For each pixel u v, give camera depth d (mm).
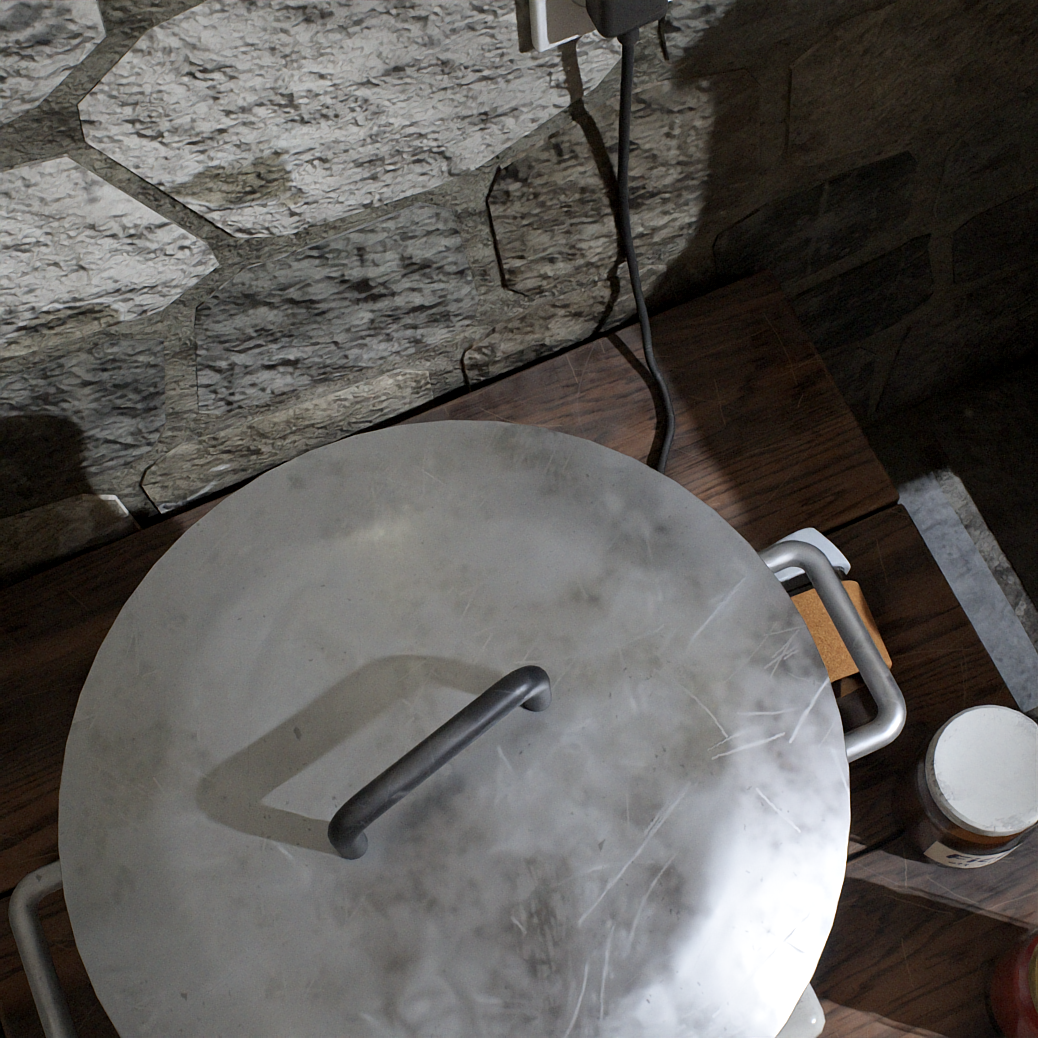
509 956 608
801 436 1070
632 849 621
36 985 678
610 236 1006
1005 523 1504
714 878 619
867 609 959
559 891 615
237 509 694
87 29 669
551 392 1089
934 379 1493
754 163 1004
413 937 611
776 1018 613
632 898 615
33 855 994
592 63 842
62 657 1038
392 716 639
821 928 624
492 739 633
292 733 641
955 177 1142
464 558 666
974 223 1227
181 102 734
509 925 611
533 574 662
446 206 906
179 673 658
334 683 647
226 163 786
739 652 655
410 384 1072
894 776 987
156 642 669
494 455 694
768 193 1052
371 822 592
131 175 769
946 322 1376
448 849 619
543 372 1094
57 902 982
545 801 625
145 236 807
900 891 964
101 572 1057
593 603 657
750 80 921
